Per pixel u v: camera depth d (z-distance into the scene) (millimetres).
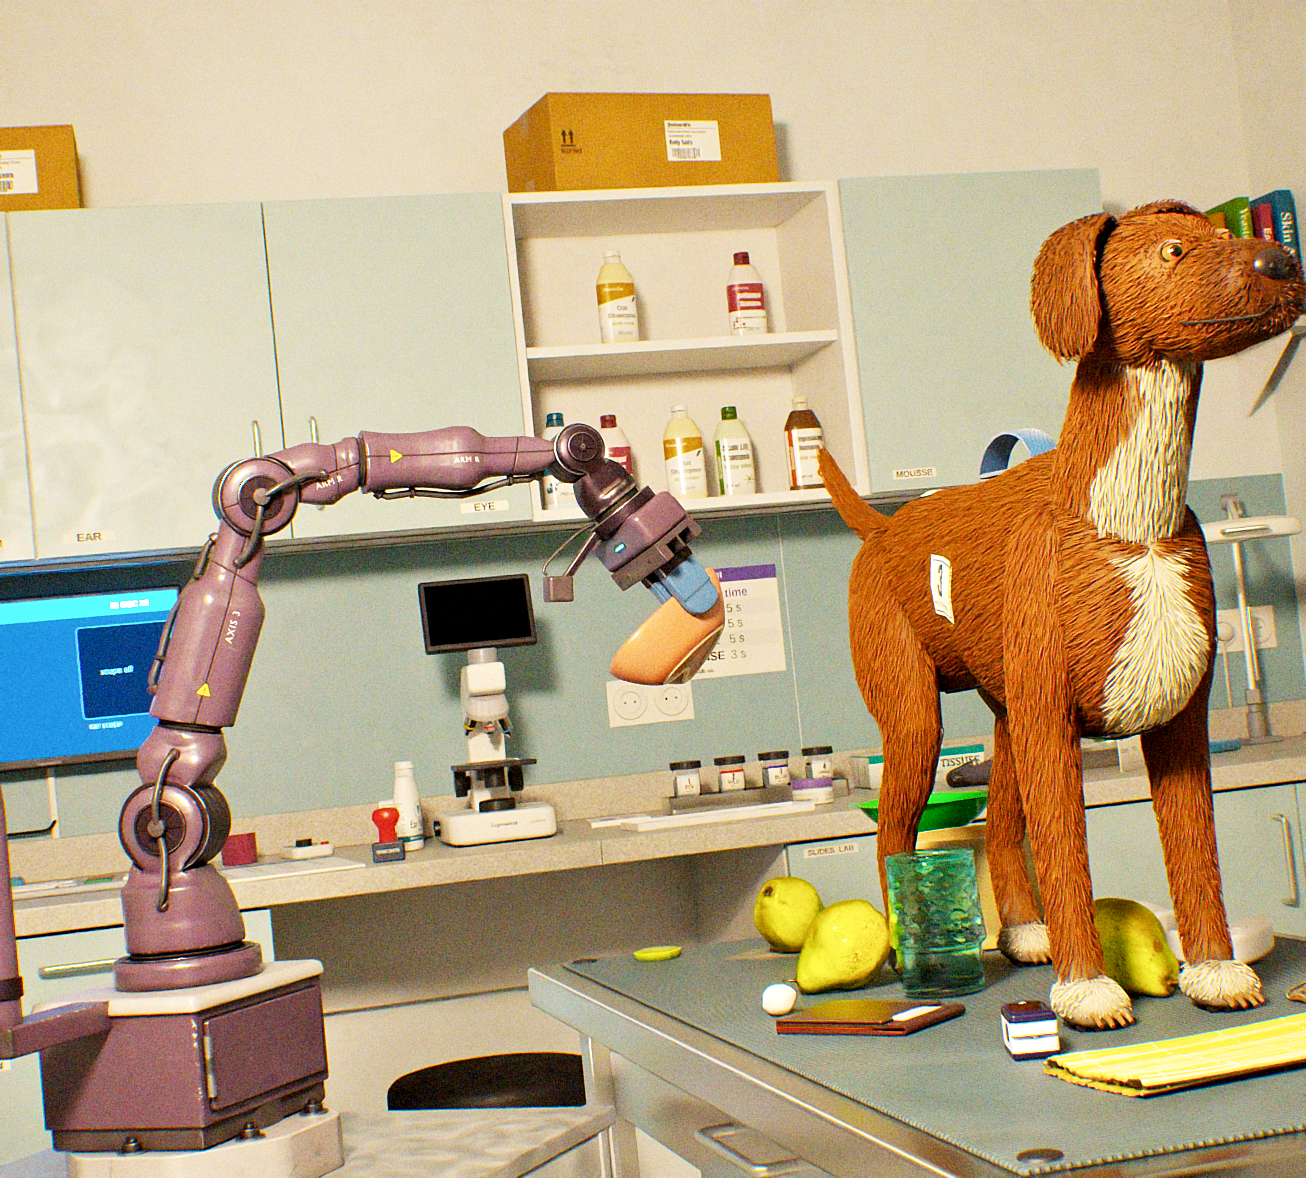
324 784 3860
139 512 3503
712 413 4085
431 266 3656
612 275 3838
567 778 3972
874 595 1860
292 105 3941
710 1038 1709
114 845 3743
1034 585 1559
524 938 3900
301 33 3955
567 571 2039
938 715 1826
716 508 3799
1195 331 1429
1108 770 3828
